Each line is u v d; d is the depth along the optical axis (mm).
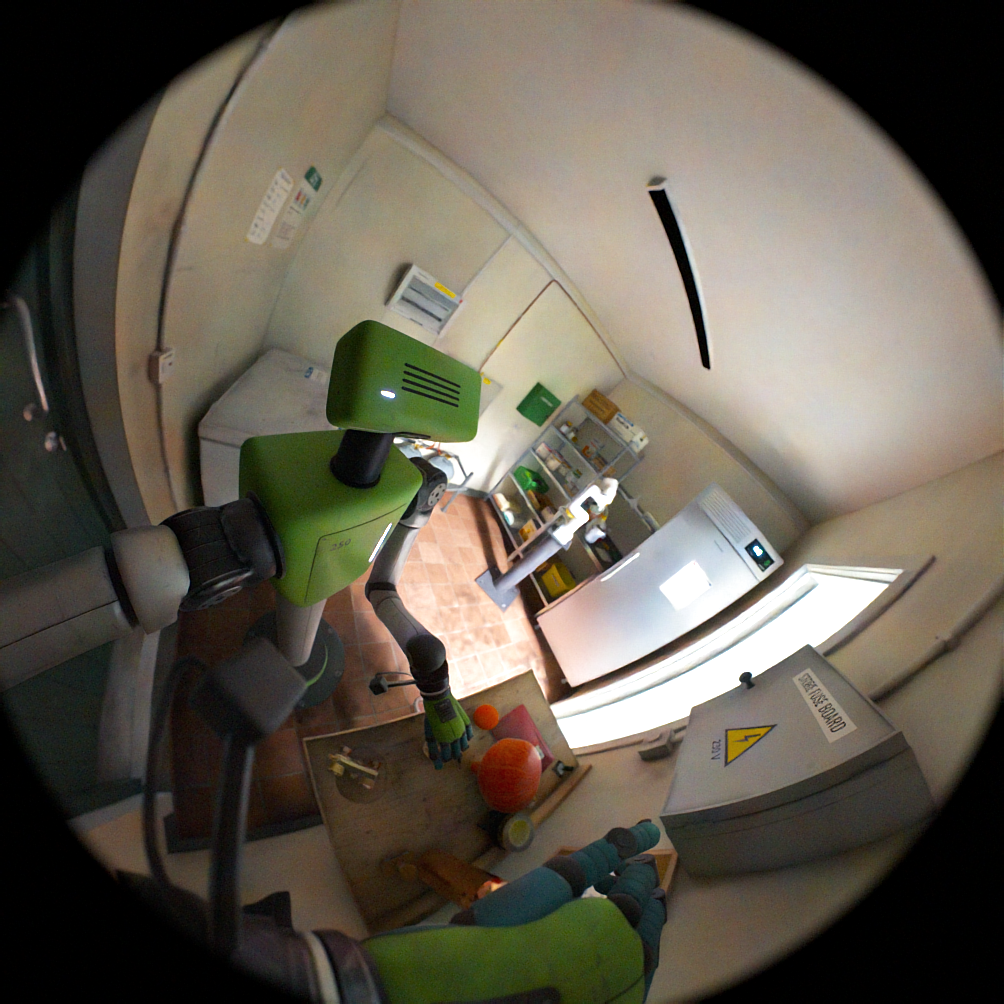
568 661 1841
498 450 2849
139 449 329
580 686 1904
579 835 261
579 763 590
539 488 3077
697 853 100
